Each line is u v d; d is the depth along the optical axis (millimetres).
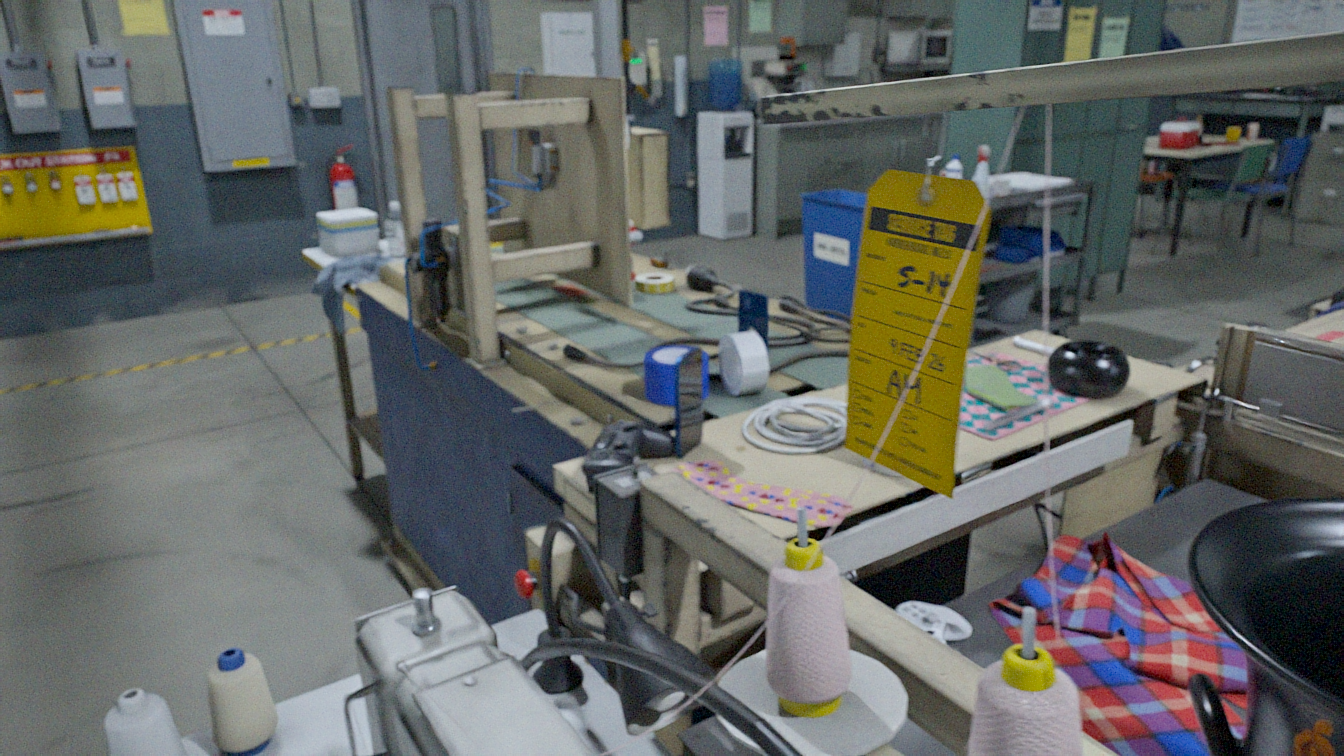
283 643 2517
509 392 1828
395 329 2416
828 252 4703
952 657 671
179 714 2256
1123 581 1268
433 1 6164
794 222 7557
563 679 1054
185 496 3353
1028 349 1711
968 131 4995
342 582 2798
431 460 2437
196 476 3508
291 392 4342
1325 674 783
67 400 4293
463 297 2108
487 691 650
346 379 3330
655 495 927
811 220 4761
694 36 7157
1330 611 773
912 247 468
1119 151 5321
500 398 1874
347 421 3353
